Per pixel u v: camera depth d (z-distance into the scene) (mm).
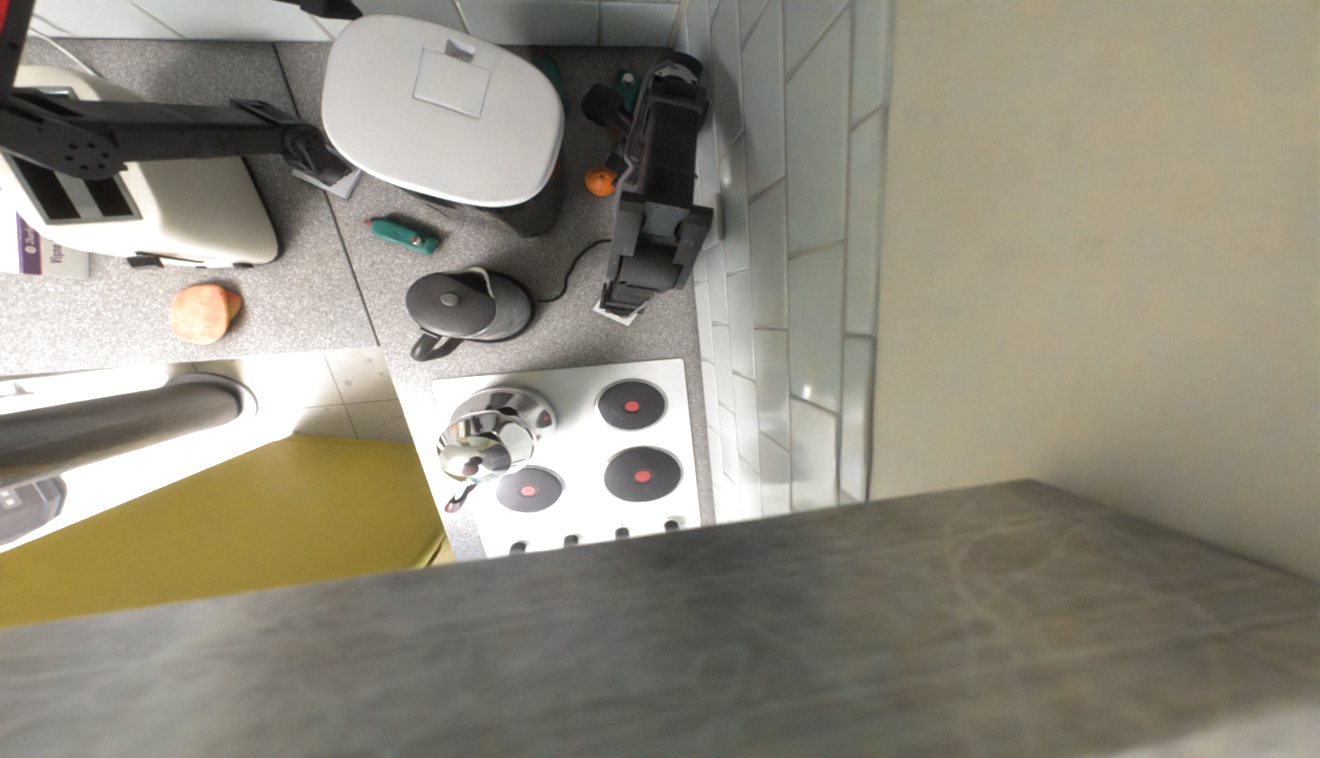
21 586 760
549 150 474
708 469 949
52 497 1496
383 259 713
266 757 96
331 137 438
